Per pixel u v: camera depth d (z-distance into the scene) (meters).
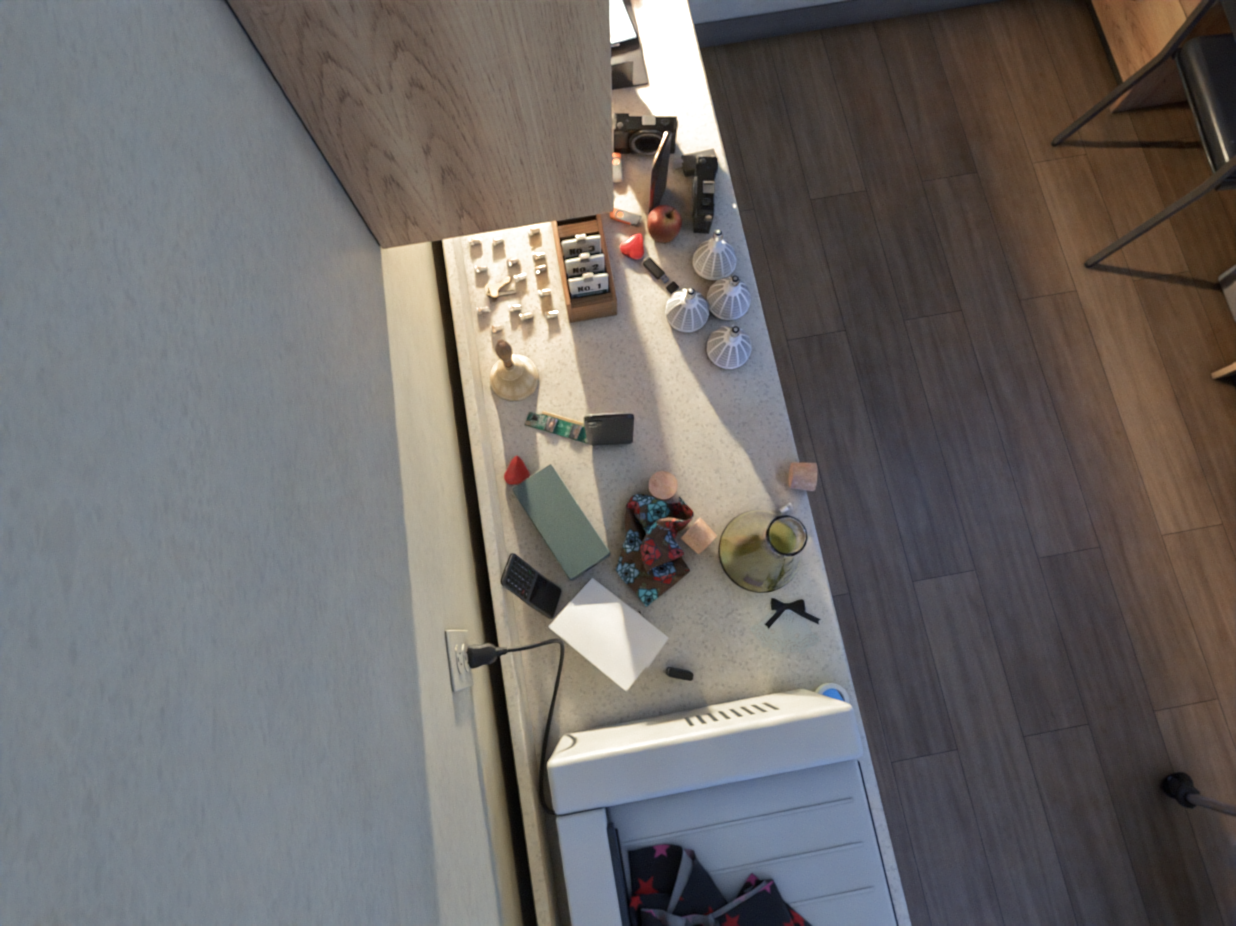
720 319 1.295
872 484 2.142
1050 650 2.035
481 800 0.907
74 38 0.347
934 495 2.134
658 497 1.186
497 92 0.673
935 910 1.891
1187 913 1.887
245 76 0.553
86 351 0.316
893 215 2.338
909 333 2.247
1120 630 2.047
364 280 0.789
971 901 1.896
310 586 0.507
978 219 2.333
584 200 0.864
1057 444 2.167
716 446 1.244
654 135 1.309
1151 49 2.200
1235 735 1.984
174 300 0.395
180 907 0.314
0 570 0.252
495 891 0.896
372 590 0.636
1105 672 2.022
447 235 0.884
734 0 2.320
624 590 1.190
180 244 0.412
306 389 0.565
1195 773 1.963
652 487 1.189
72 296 0.314
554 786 0.893
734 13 2.371
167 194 0.408
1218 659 2.028
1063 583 2.076
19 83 0.304
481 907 0.816
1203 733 1.985
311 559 0.517
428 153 0.736
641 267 1.319
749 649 1.169
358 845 0.511
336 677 0.525
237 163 0.510
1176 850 1.921
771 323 2.257
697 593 1.189
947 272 2.293
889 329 2.251
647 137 1.346
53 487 0.283
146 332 0.364
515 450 1.243
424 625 0.785
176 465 0.370
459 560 1.030
